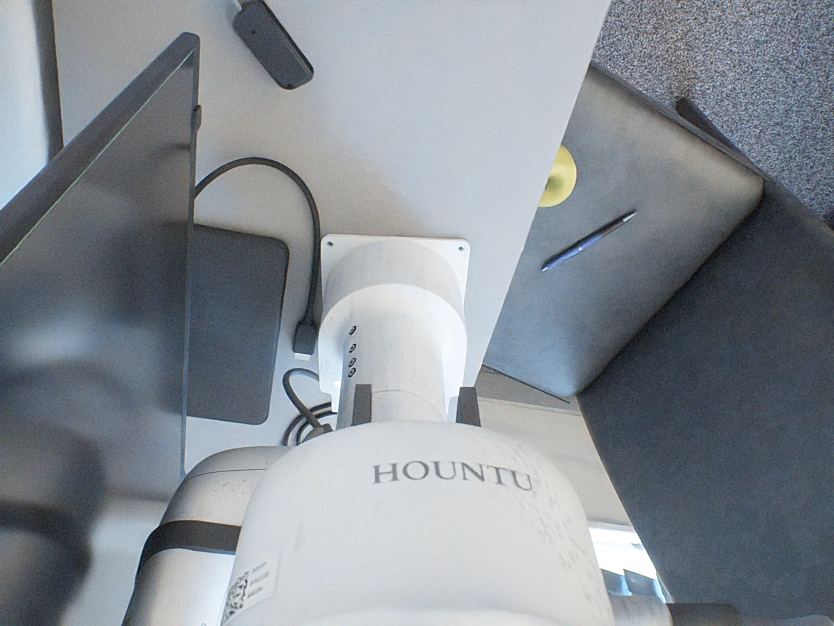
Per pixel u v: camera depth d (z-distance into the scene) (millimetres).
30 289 206
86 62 499
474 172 558
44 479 245
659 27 1223
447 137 540
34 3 489
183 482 399
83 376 269
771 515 760
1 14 447
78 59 497
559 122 536
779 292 828
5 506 214
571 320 979
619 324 987
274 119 527
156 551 353
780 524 749
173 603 331
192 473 402
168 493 510
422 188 565
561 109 530
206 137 534
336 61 503
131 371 342
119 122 266
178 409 493
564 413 1644
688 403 894
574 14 489
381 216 579
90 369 276
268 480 140
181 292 434
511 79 515
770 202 888
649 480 912
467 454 134
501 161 553
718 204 880
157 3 477
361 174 556
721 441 836
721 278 915
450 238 593
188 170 395
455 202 573
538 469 139
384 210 576
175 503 381
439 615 92
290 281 614
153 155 316
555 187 787
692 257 927
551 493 136
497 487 129
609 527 1361
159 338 393
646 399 960
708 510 826
